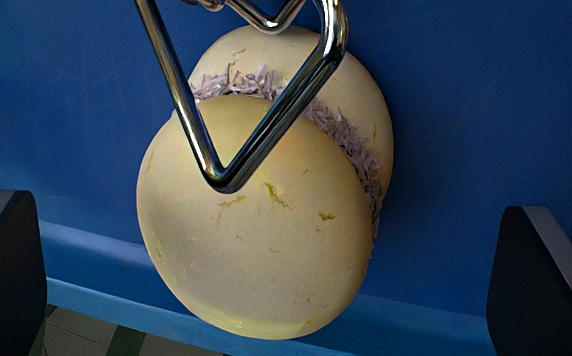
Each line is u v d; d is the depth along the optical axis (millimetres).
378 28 126
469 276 160
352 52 131
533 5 114
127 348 484
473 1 117
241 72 124
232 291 114
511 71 123
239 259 110
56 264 188
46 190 184
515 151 134
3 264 91
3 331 91
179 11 136
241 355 179
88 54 149
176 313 177
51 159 175
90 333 1545
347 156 119
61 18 145
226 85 123
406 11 122
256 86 121
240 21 134
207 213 108
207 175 86
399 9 123
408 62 129
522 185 139
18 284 97
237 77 124
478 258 155
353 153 120
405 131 139
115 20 142
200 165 87
